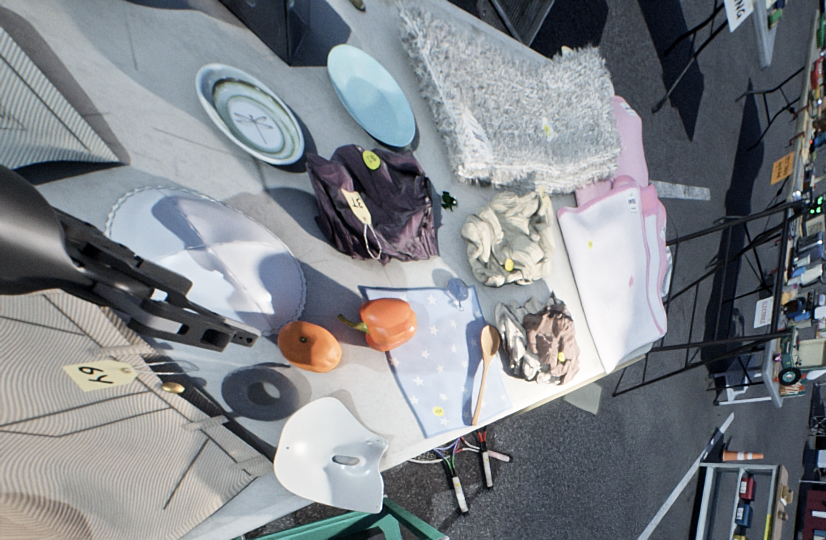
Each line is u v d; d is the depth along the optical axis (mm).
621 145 708
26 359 268
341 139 432
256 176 376
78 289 180
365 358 469
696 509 3399
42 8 276
